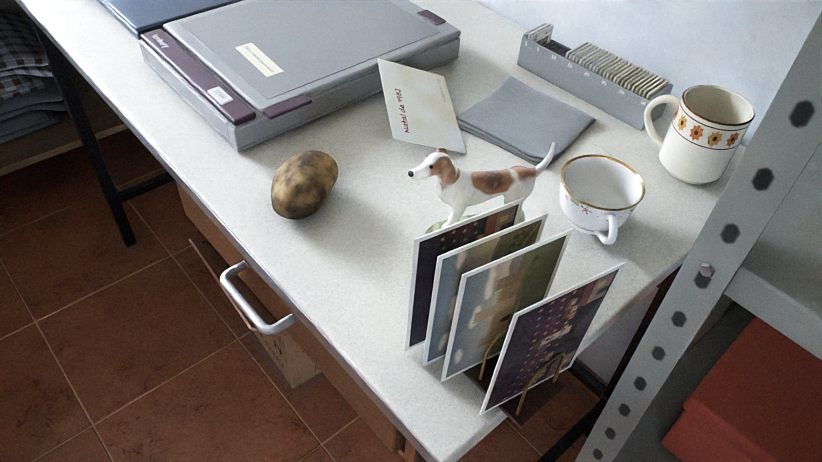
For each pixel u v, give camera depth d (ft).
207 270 5.139
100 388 4.343
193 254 5.251
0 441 4.039
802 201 1.628
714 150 2.329
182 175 2.333
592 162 2.270
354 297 1.979
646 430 2.507
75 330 4.659
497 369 1.520
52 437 4.079
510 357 1.509
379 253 2.117
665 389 2.645
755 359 2.327
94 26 3.046
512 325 1.373
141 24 2.938
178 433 4.149
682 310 1.629
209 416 4.246
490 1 3.543
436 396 1.752
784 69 2.511
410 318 1.717
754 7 2.491
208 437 4.142
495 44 3.162
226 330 4.740
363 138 2.555
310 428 4.233
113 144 6.186
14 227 5.339
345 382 2.097
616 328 3.991
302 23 2.867
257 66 2.589
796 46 2.439
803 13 2.368
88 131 4.427
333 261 2.079
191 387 4.389
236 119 2.351
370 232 2.184
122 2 3.076
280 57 2.651
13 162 5.015
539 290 1.684
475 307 1.552
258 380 4.459
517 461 4.156
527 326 1.424
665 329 1.706
